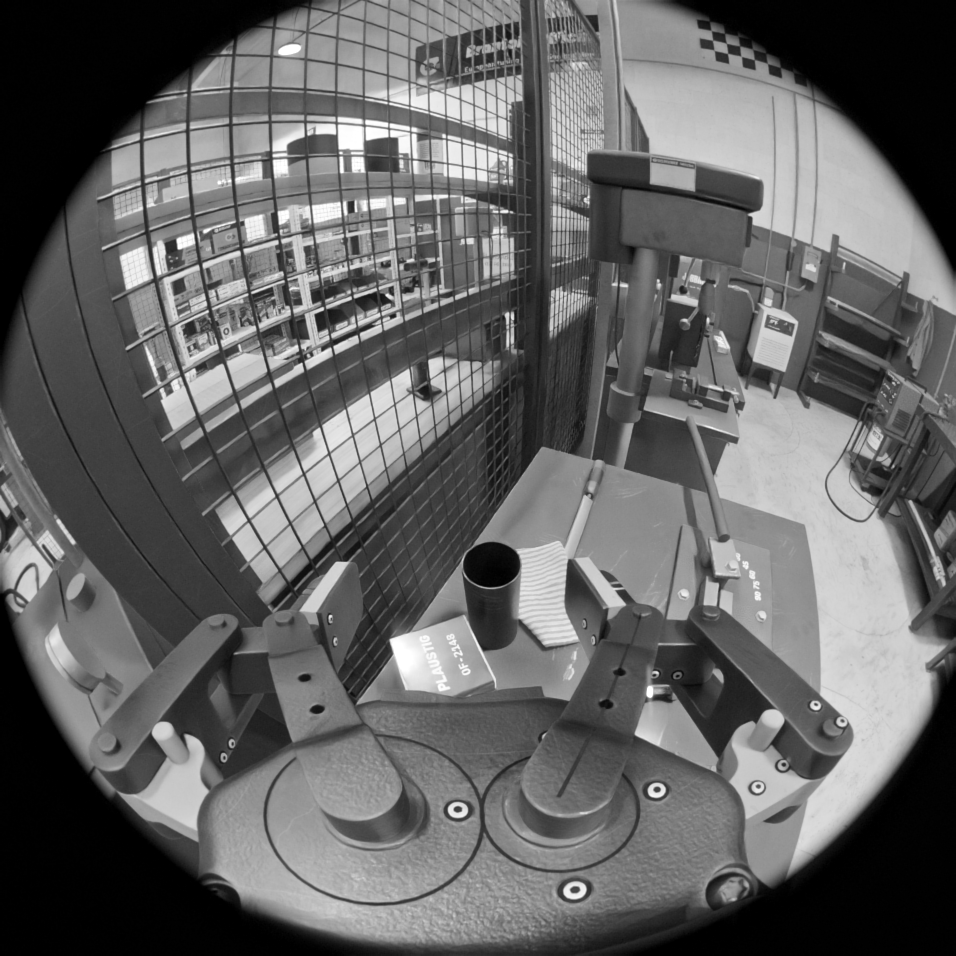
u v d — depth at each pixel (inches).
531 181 29.97
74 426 6.13
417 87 110.66
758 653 2.38
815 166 64.64
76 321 5.21
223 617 2.84
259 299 114.34
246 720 2.54
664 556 22.00
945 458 49.86
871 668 35.13
